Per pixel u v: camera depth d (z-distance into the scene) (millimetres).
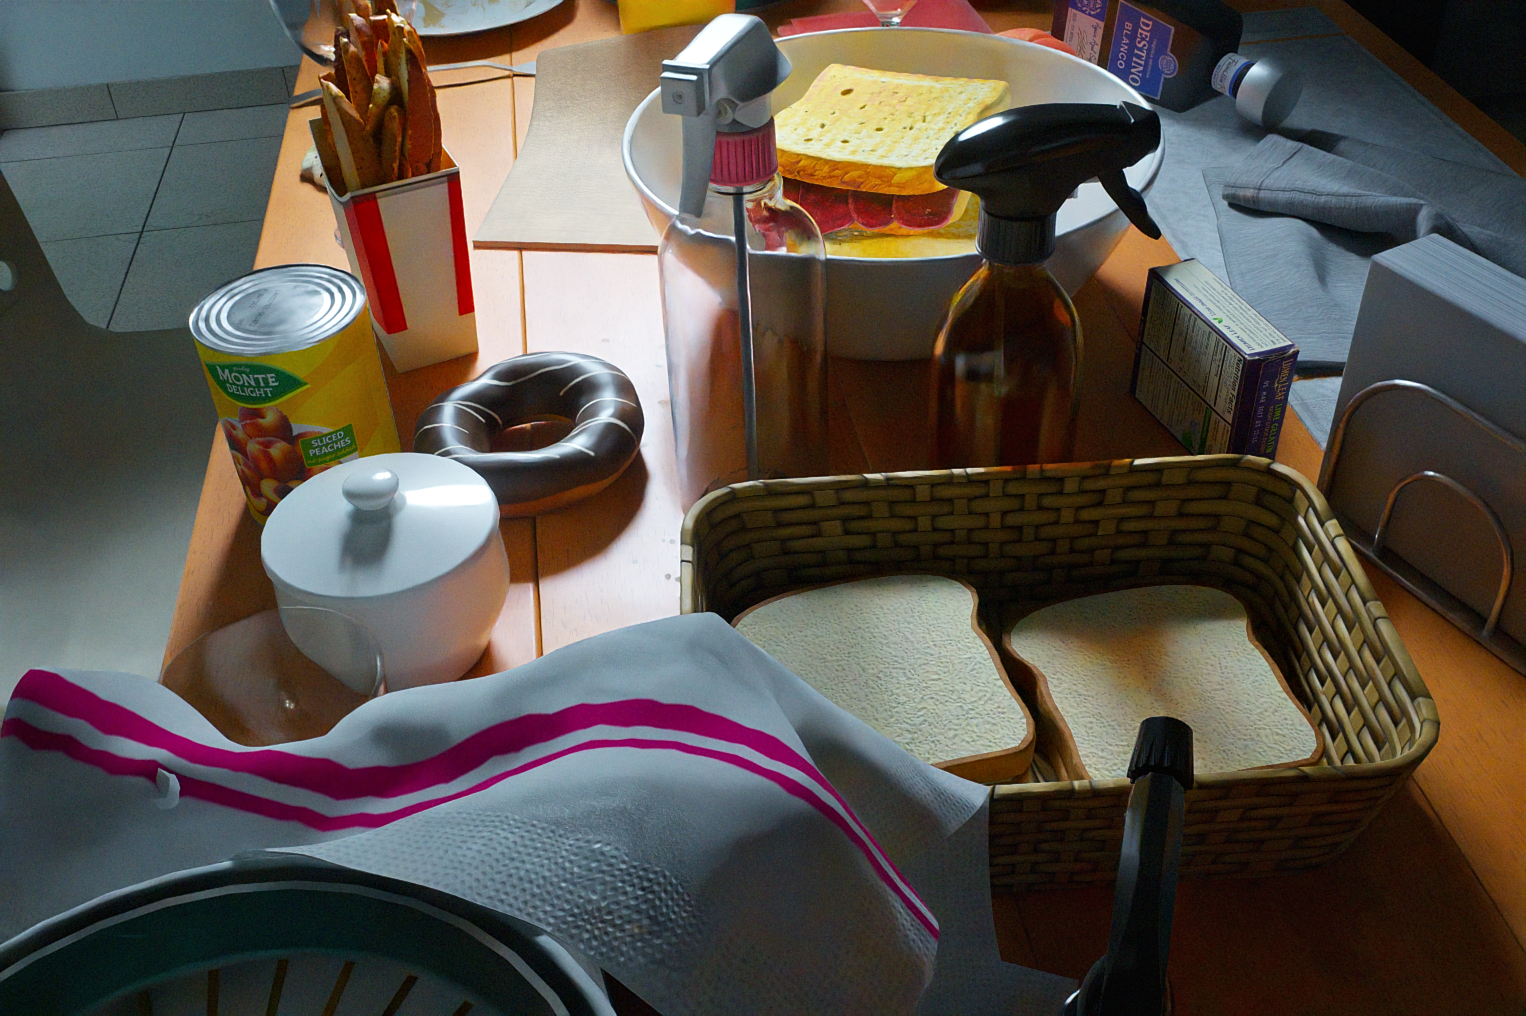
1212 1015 491
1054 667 574
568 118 1017
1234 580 628
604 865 304
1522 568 598
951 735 532
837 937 319
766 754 342
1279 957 507
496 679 373
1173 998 348
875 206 769
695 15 1005
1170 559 628
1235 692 560
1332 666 561
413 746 369
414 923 296
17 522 1171
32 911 341
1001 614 634
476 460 682
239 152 2755
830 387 781
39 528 1174
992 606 634
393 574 571
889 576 599
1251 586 624
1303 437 733
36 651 1068
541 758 347
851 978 317
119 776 343
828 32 894
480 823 308
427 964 301
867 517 613
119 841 339
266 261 908
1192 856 512
